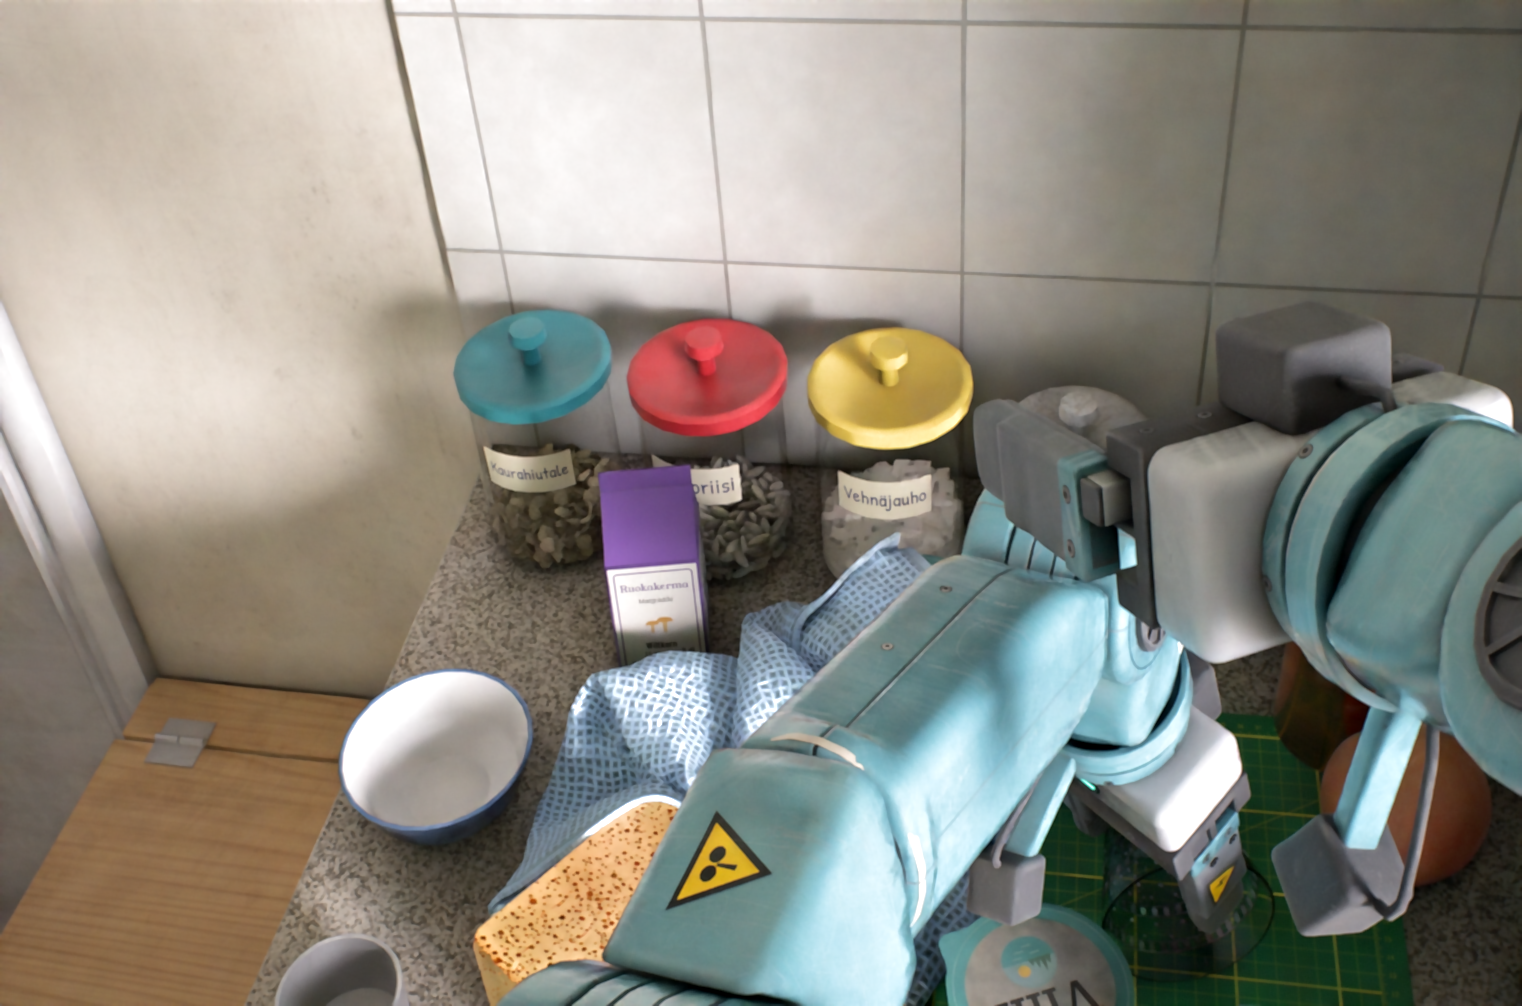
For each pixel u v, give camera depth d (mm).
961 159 951
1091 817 796
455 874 904
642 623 969
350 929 884
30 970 1209
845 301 1029
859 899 445
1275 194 927
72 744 1611
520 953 783
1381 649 360
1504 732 318
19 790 1681
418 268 1087
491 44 964
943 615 542
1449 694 333
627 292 1057
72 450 1262
